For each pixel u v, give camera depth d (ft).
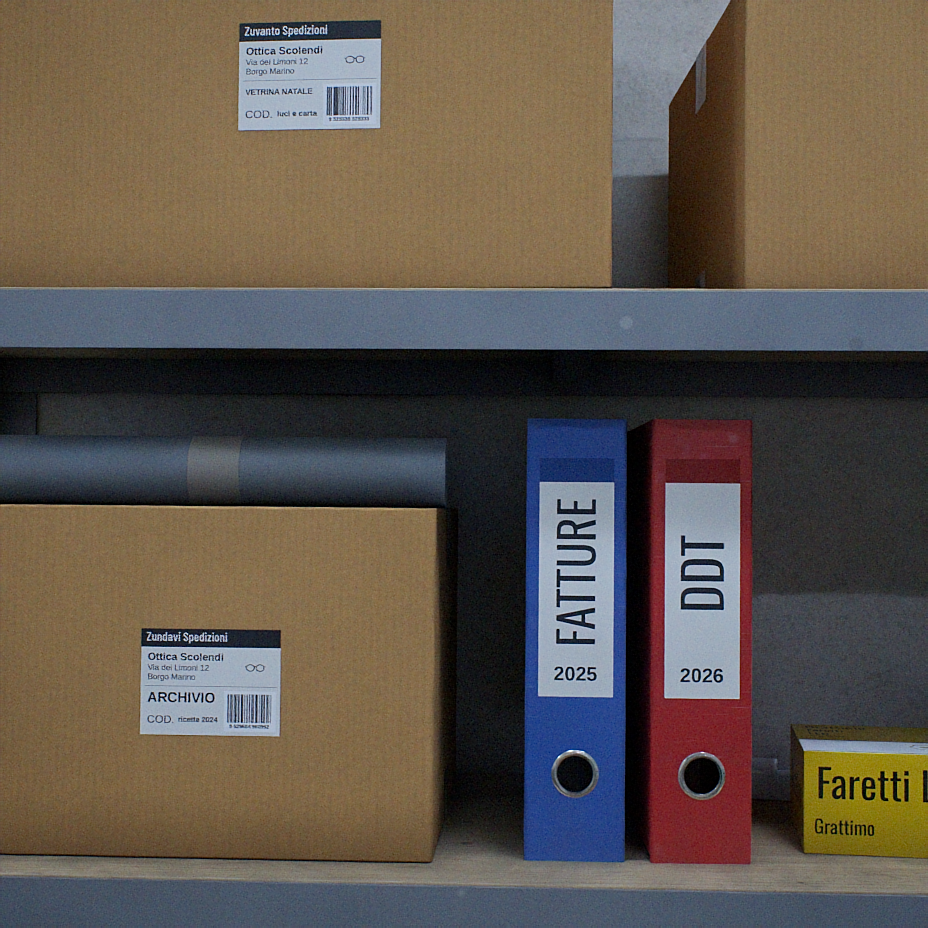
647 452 3.425
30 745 3.321
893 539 4.381
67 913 3.143
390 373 4.443
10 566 3.336
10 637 3.331
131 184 3.265
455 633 4.182
